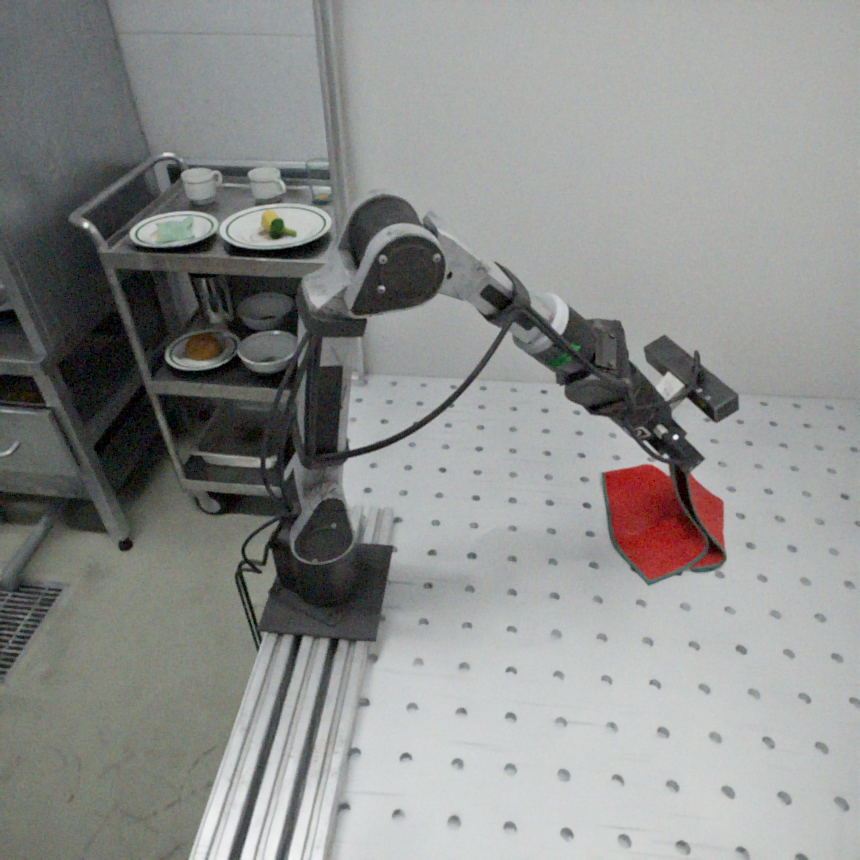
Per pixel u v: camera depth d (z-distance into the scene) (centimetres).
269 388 164.2
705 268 94.9
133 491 210.3
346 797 60.7
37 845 132.9
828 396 106.4
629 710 66.9
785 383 105.7
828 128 81.7
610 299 99.5
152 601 178.0
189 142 180.7
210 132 178.3
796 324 99.0
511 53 80.1
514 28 78.4
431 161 89.3
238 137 178.2
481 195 91.5
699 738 64.6
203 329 190.4
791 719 66.0
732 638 73.1
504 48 79.8
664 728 65.6
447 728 65.6
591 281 98.0
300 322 54.1
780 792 61.1
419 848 57.5
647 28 77.0
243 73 167.7
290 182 179.9
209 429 200.9
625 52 78.8
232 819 56.6
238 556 189.6
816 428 100.8
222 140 179.2
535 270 97.8
